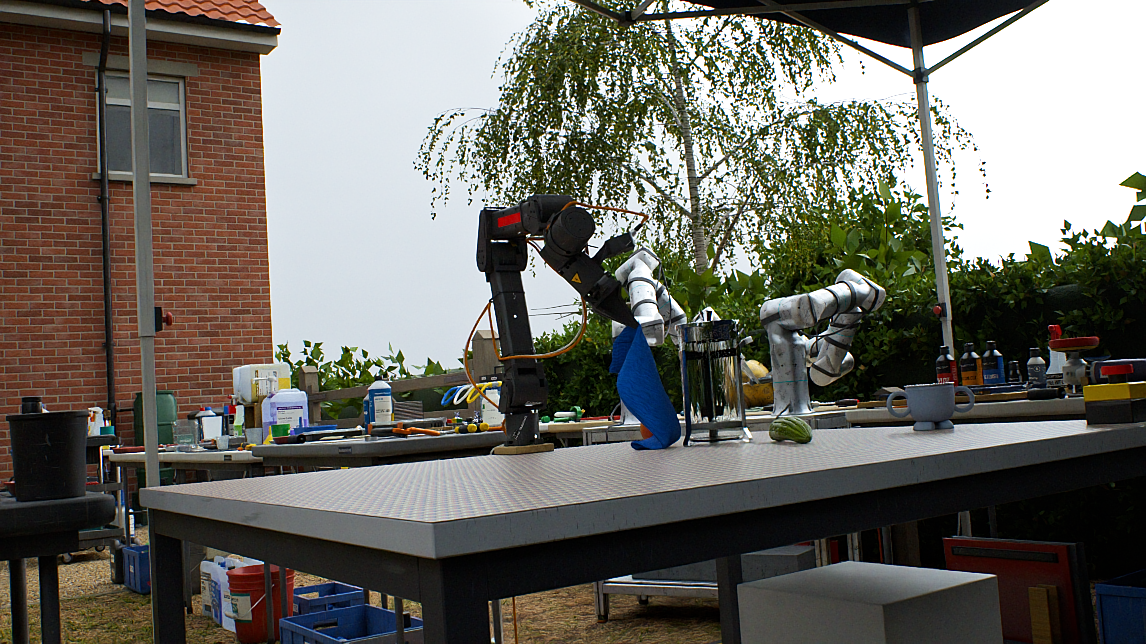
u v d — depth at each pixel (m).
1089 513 4.006
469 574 0.805
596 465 1.378
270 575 4.010
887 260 11.249
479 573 0.810
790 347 3.782
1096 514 3.994
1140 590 2.798
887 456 1.133
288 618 3.775
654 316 4.197
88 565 6.964
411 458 3.160
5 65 10.022
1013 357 4.295
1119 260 3.931
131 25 2.475
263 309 11.211
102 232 10.309
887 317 4.736
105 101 10.439
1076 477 1.268
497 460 1.734
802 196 18.051
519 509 0.836
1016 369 3.519
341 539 0.930
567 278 1.765
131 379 10.377
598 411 6.488
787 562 3.704
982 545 3.226
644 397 1.730
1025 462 1.197
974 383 3.656
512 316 1.965
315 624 4.273
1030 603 3.033
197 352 10.772
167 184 10.782
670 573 3.965
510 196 17.920
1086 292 3.978
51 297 10.041
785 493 0.983
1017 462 1.188
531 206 1.791
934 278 4.667
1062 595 3.019
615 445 2.010
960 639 1.424
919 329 4.674
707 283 13.741
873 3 4.074
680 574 3.941
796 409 3.753
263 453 3.748
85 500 1.423
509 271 1.998
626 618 4.062
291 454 3.515
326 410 22.951
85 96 10.414
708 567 3.876
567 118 16.882
